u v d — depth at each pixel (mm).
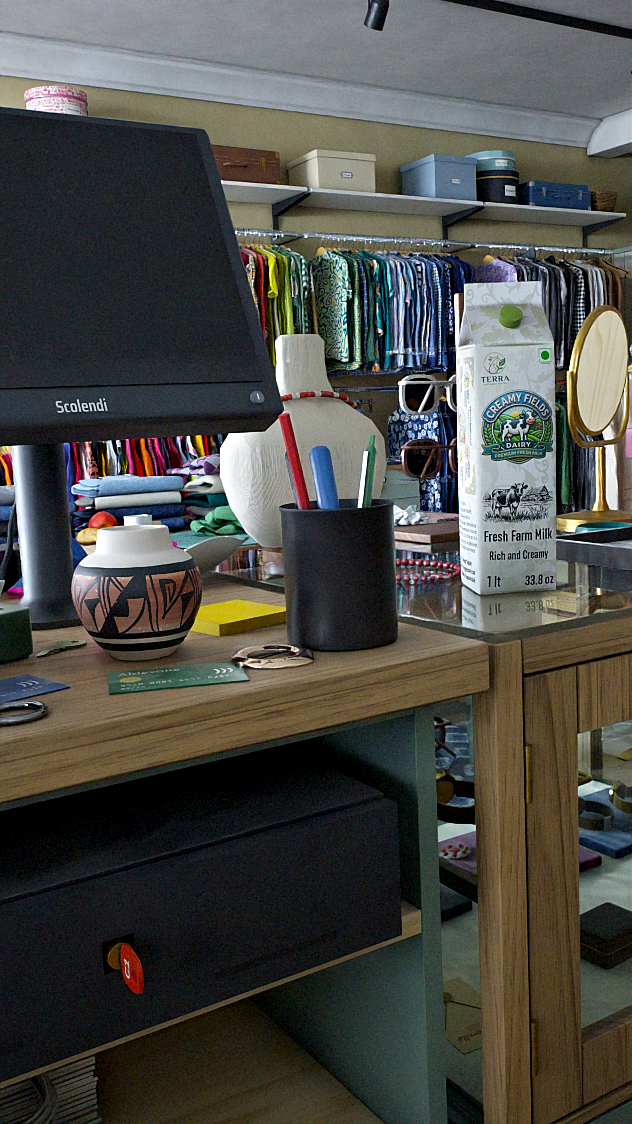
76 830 691
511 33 5237
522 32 5230
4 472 4718
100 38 5034
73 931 601
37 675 699
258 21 4915
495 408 886
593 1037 862
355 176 5709
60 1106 847
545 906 816
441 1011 793
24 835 686
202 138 935
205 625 808
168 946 634
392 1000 821
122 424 812
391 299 5717
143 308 846
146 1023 631
